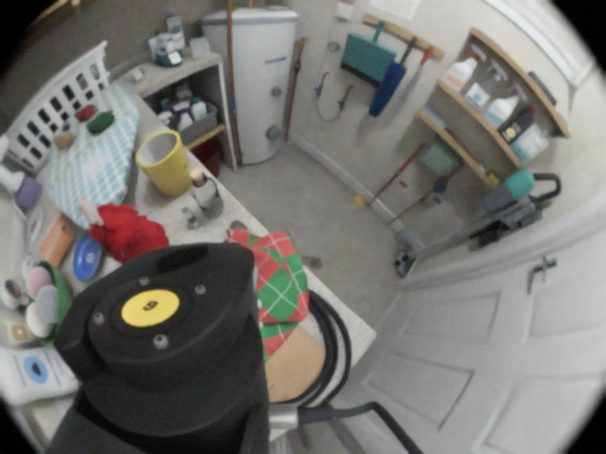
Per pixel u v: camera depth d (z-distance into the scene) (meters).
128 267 0.061
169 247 0.094
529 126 0.326
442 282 0.881
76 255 0.208
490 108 0.407
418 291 1.088
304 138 1.465
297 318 0.237
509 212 0.505
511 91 0.304
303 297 0.257
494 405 0.196
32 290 0.099
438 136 0.710
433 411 0.358
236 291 0.057
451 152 0.680
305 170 1.481
